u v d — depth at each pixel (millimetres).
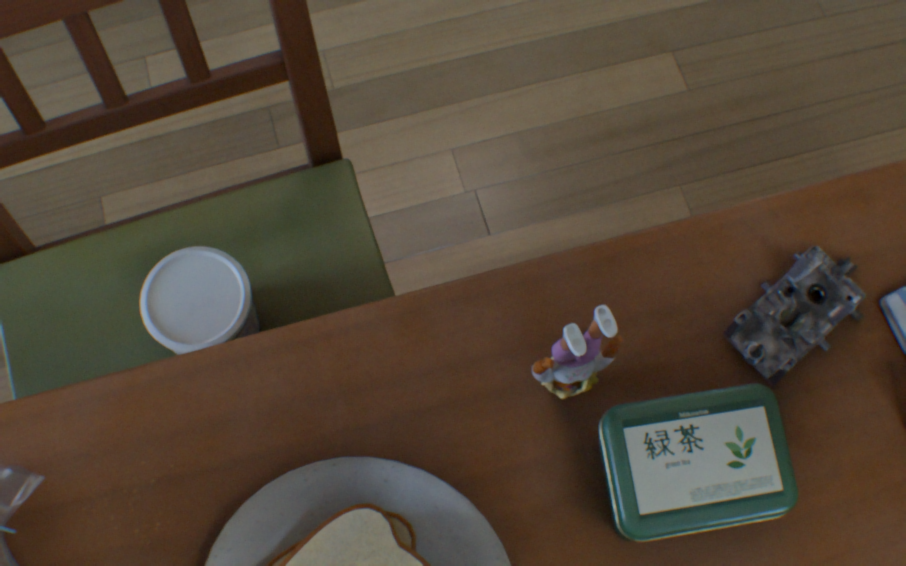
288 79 996
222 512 721
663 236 796
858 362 764
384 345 764
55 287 1060
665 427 684
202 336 938
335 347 763
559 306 776
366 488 711
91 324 1047
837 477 734
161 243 1078
